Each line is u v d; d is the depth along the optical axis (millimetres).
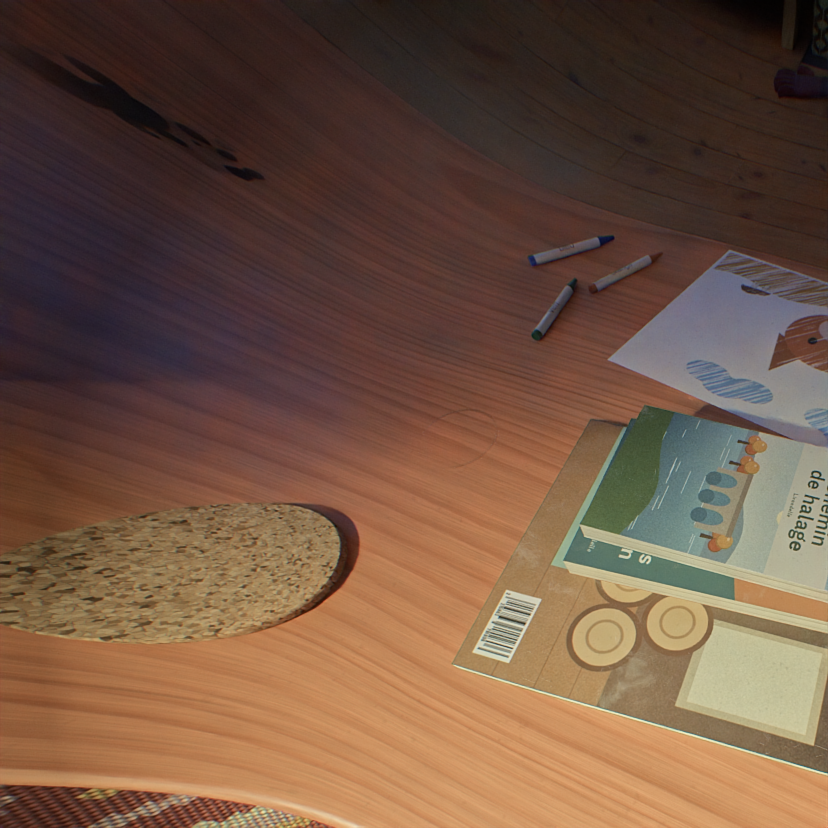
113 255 436
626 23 1699
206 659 301
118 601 310
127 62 520
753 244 1290
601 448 376
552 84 1560
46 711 291
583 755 281
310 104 550
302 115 542
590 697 289
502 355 432
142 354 401
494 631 306
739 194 1407
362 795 267
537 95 1533
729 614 316
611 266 498
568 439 388
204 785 273
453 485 365
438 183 540
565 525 343
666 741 285
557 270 493
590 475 364
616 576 314
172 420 378
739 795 273
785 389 419
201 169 490
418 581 328
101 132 485
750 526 313
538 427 393
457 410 400
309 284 456
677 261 504
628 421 398
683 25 1723
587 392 412
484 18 1607
